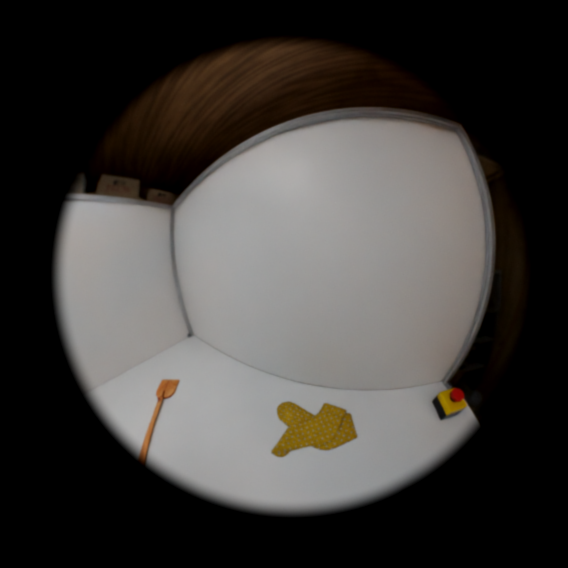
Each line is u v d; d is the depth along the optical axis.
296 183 0.223
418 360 0.180
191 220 0.382
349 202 0.197
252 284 0.309
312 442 0.124
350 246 0.213
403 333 0.194
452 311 0.137
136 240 0.287
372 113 0.107
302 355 0.297
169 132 0.259
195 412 0.162
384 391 0.218
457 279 0.127
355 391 0.253
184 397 0.196
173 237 0.470
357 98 0.231
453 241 0.122
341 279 0.230
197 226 0.369
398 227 0.171
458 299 0.128
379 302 0.208
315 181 0.209
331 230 0.220
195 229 0.376
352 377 0.255
